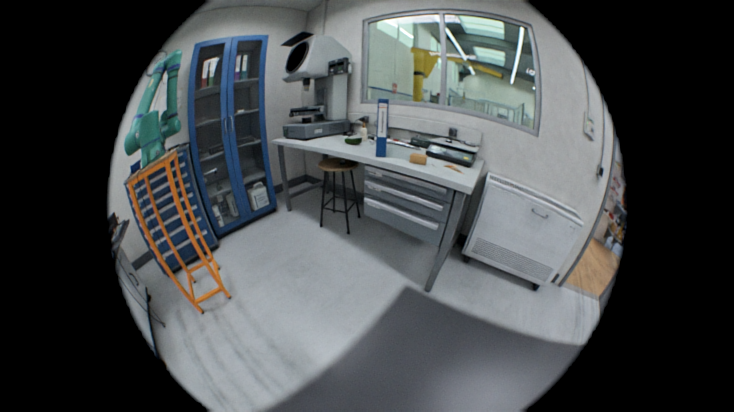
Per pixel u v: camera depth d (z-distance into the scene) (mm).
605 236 974
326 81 1476
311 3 1180
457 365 112
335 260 1401
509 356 100
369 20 1159
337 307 1039
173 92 492
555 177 811
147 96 259
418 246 1562
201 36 596
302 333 849
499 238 1066
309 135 1433
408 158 996
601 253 911
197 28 456
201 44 538
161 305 573
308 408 75
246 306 928
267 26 1173
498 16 504
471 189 695
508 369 86
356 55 1424
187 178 932
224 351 581
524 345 103
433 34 4204
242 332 751
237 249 1386
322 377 108
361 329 911
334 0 1143
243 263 1258
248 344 692
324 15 1312
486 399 64
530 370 68
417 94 3735
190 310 714
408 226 1034
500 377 81
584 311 466
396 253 1489
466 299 1053
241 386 419
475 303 1011
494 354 110
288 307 994
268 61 1495
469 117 1122
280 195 2319
